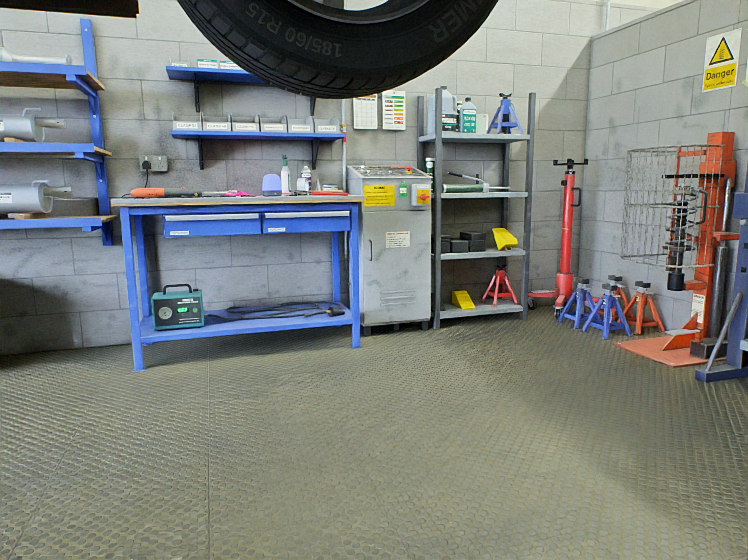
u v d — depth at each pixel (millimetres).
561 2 3783
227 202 2742
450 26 829
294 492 1656
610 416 2172
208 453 1905
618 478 1714
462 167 3757
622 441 1960
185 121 2930
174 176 3192
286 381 2605
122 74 3022
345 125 3407
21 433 2079
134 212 2656
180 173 3200
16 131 2574
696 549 1378
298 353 3042
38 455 1905
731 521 1490
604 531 1454
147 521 1519
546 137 3923
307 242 3505
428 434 2033
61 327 3138
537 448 1915
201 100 3170
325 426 2110
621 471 1756
